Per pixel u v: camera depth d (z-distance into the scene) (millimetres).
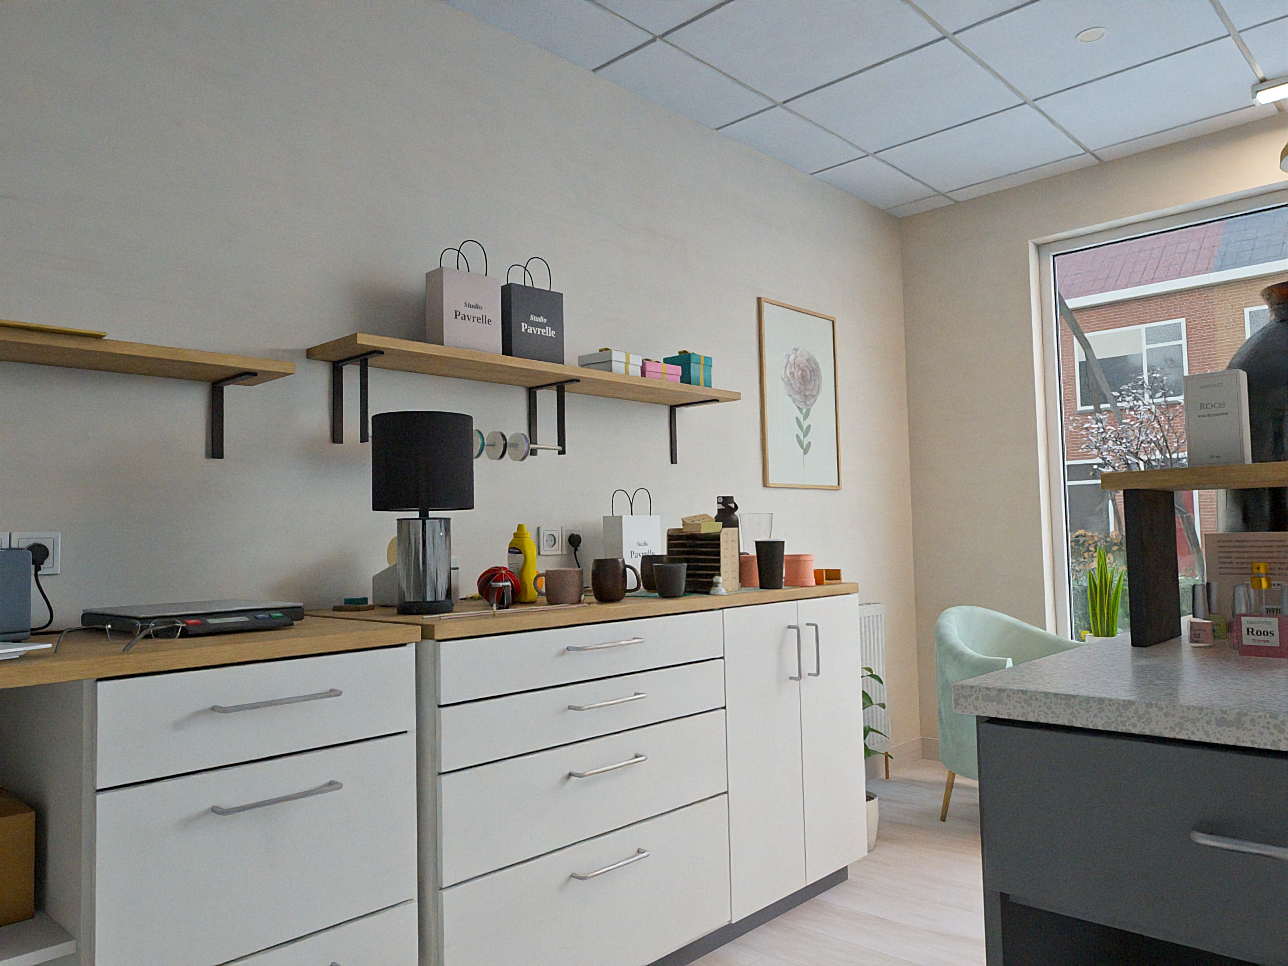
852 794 2767
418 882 1768
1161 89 3226
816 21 2747
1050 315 4094
